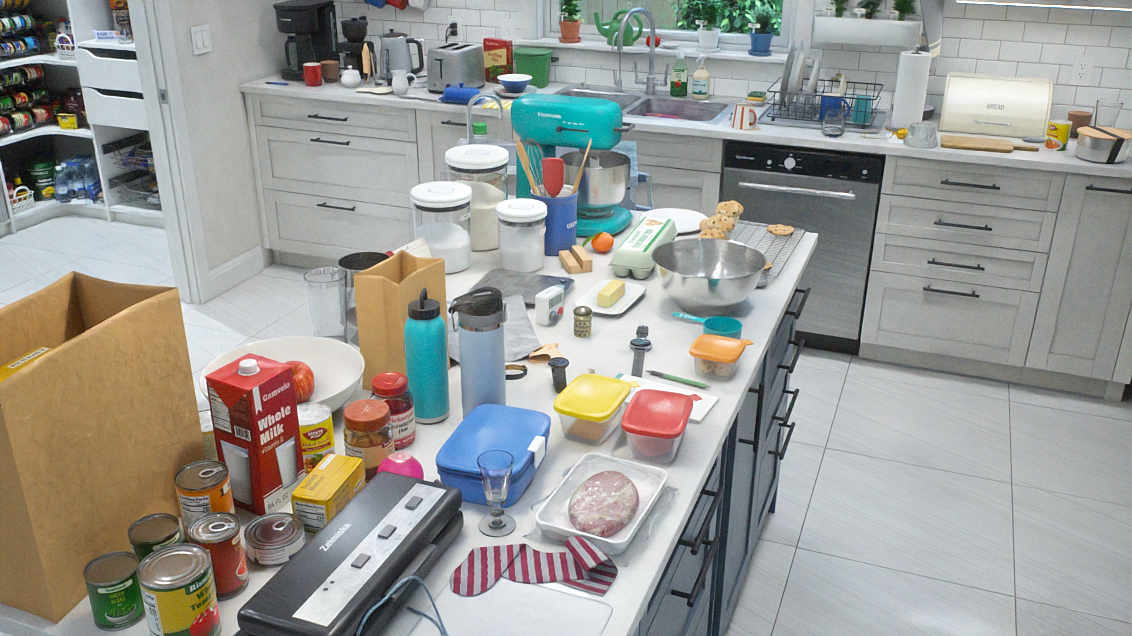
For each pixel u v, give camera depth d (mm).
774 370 2657
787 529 3064
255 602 1266
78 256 5146
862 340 4017
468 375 1761
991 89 3839
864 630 2662
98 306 1535
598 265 2560
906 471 3364
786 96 4072
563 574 1438
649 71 4430
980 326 3832
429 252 2458
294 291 4744
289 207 4820
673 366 2046
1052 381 3869
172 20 4164
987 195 3634
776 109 4105
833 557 2942
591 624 1349
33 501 1279
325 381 1906
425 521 1425
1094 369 3731
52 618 1343
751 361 2069
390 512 1443
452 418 1848
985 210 3656
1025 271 3694
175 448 1539
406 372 1892
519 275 2446
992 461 3422
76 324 1555
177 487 1451
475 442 1644
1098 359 3712
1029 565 2913
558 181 2520
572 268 2499
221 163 4582
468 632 1334
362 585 1297
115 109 5275
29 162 5632
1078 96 3943
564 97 2759
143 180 5808
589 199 2725
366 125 4486
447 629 1339
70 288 1534
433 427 1819
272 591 1286
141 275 4915
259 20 4675
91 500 1389
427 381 1789
